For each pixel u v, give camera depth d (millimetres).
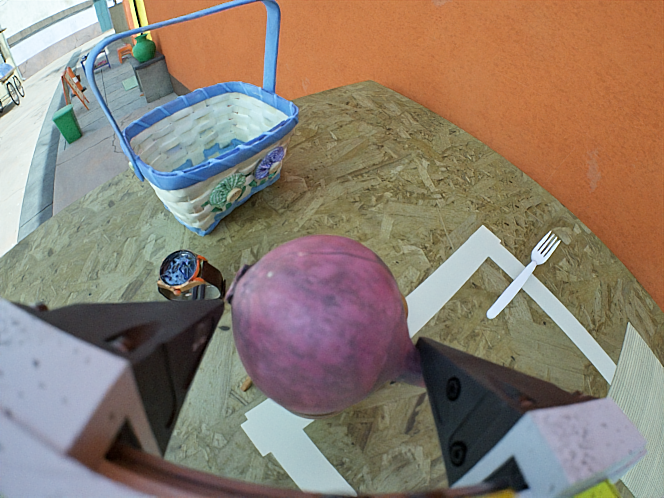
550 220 373
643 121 235
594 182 361
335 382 79
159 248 300
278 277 87
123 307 63
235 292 107
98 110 2400
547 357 247
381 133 461
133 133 249
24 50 4492
